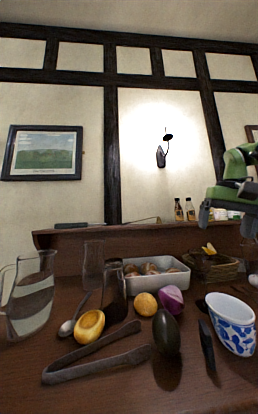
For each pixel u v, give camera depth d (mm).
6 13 890
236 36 1057
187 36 1045
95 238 631
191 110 907
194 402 174
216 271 473
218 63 1031
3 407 177
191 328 288
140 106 878
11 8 870
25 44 913
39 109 810
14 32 909
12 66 864
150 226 554
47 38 924
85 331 258
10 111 791
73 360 230
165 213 733
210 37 1057
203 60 1006
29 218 668
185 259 553
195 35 1041
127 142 811
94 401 179
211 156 839
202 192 779
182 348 245
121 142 807
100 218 697
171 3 879
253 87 988
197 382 195
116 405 175
